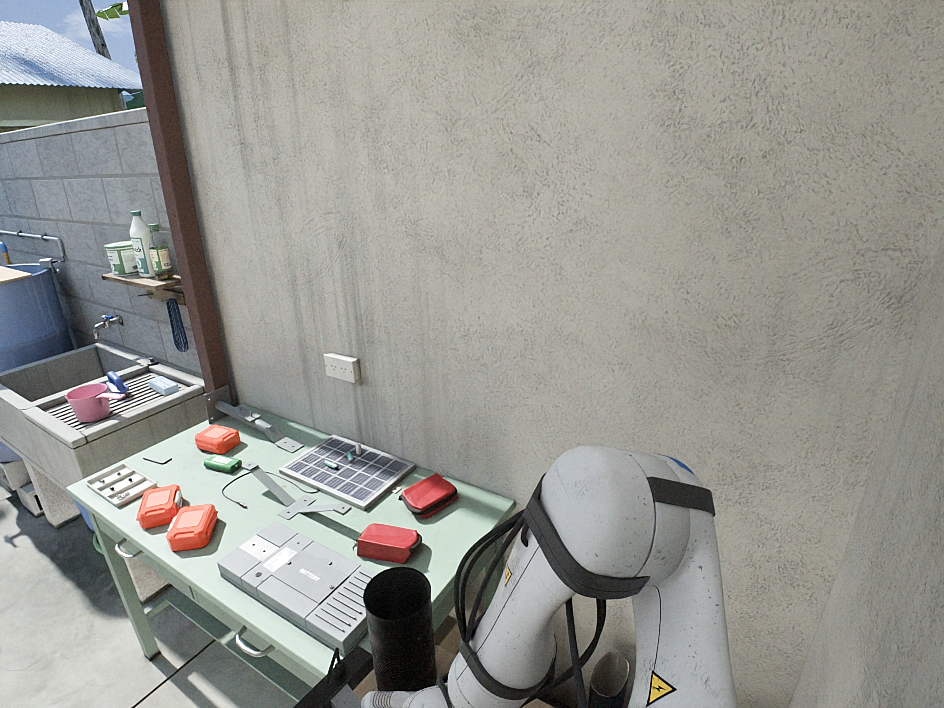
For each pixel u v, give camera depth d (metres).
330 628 0.976
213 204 1.700
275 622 1.041
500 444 1.379
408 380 1.482
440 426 1.475
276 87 1.388
